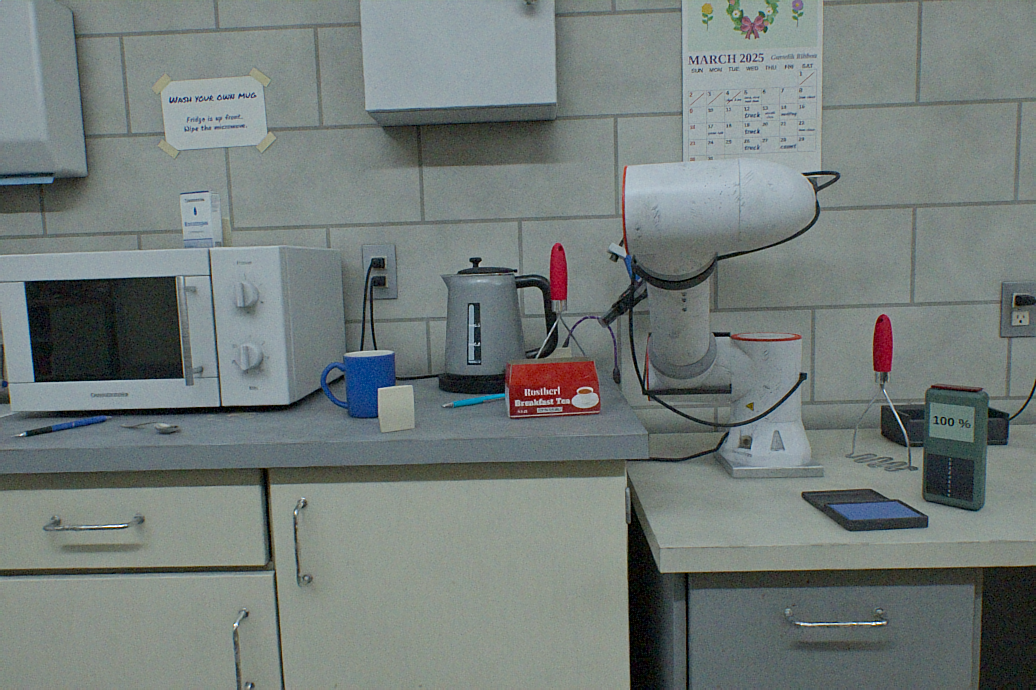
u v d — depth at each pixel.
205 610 1.019
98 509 1.007
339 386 1.404
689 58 1.450
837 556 0.915
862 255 1.486
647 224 0.890
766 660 0.961
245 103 1.488
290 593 1.012
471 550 0.998
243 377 1.147
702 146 1.468
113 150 1.507
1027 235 1.471
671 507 1.065
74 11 1.479
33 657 1.035
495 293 1.279
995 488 1.102
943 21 1.431
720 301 1.505
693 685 0.968
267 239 1.518
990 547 0.908
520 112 1.392
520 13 1.310
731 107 1.458
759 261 1.493
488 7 1.310
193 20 1.474
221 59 1.481
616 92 1.465
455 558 1.000
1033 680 1.545
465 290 1.282
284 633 1.019
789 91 1.452
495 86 1.325
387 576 1.005
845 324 1.502
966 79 1.442
